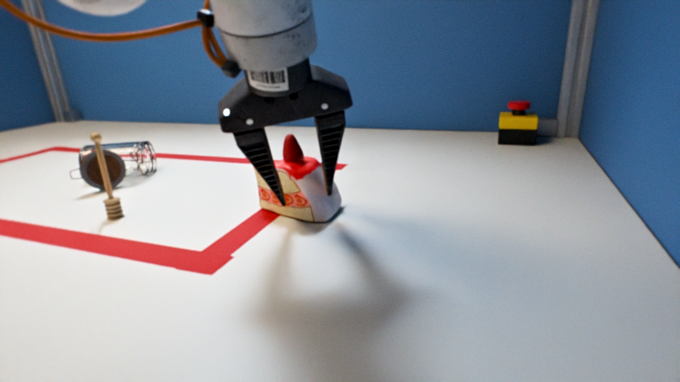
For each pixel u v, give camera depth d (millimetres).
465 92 891
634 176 475
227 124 353
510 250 388
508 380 239
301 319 302
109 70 1231
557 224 437
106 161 608
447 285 336
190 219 495
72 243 444
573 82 786
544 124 822
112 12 236
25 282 370
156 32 299
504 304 309
